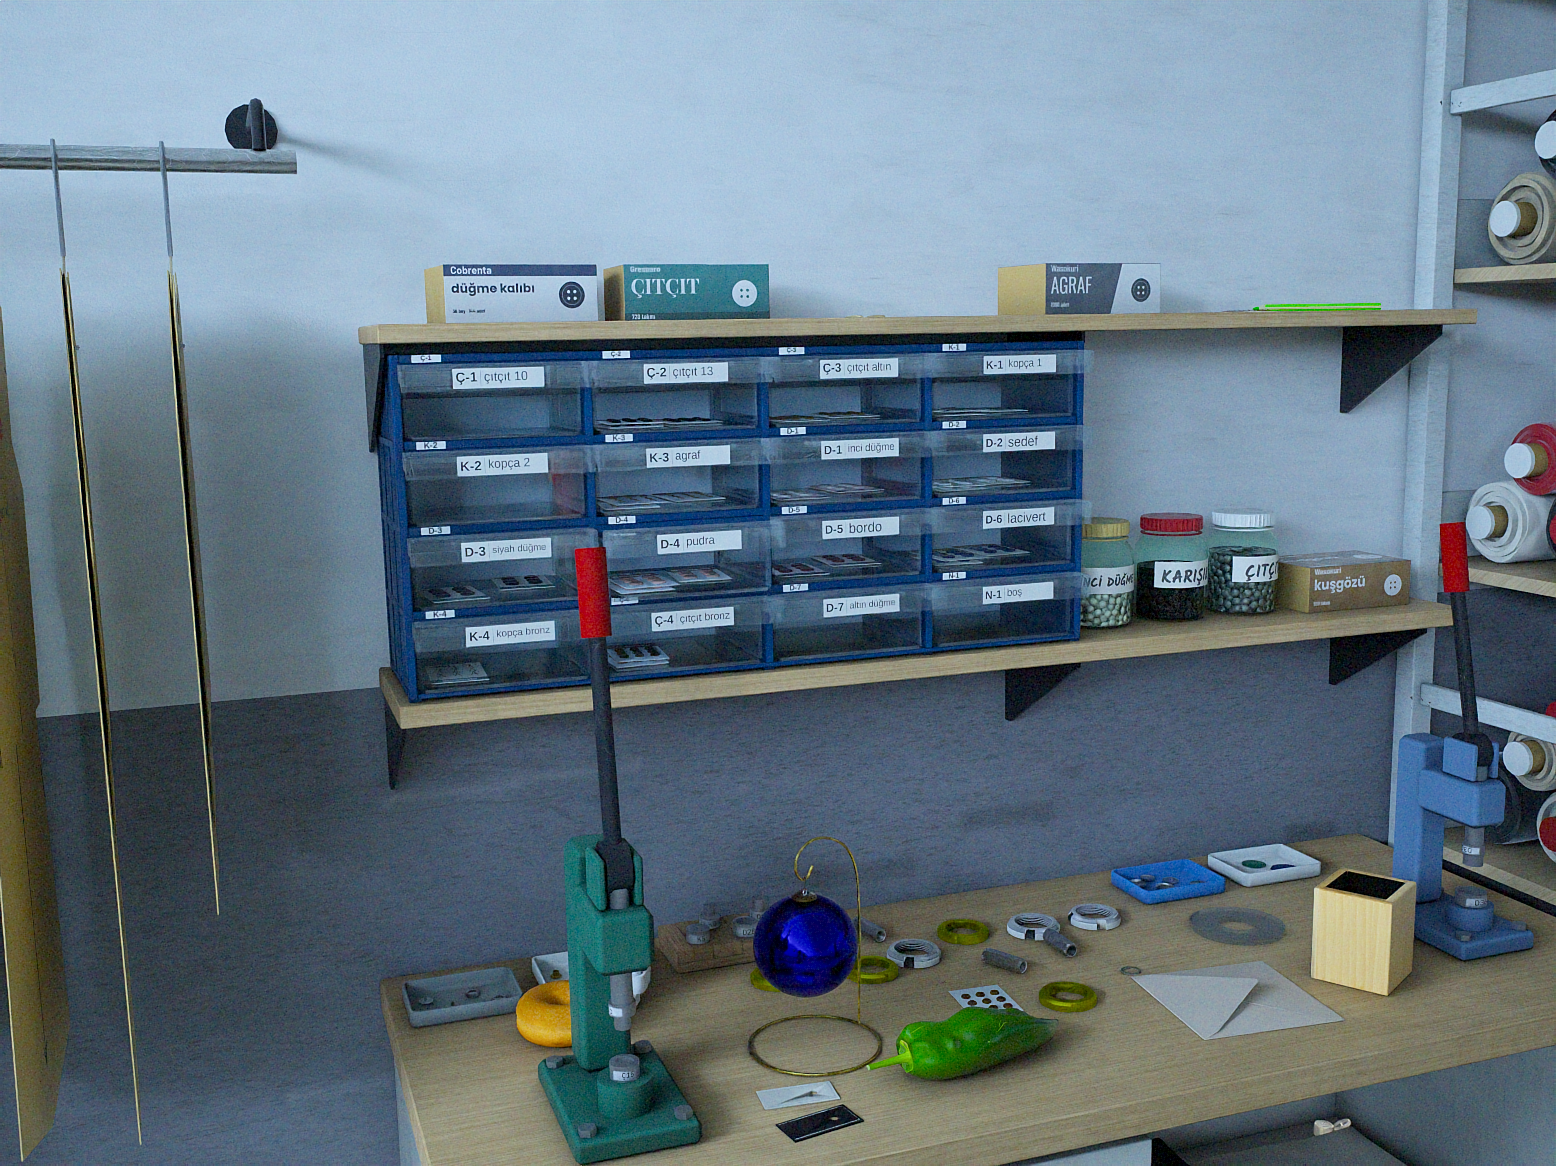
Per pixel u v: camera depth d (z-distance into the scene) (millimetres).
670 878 1800
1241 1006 1568
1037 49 1802
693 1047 1511
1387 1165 1957
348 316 1589
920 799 1896
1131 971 1671
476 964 1737
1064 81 1820
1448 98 1949
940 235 1795
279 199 1551
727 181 1702
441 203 1603
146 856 1600
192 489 1389
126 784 1583
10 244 1476
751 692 1584
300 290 1570
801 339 1757
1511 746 1994
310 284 1572
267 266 1556
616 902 1313
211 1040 1650
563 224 1649
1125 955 1714
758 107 1701
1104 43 1830
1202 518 1817
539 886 1748
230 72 1519
